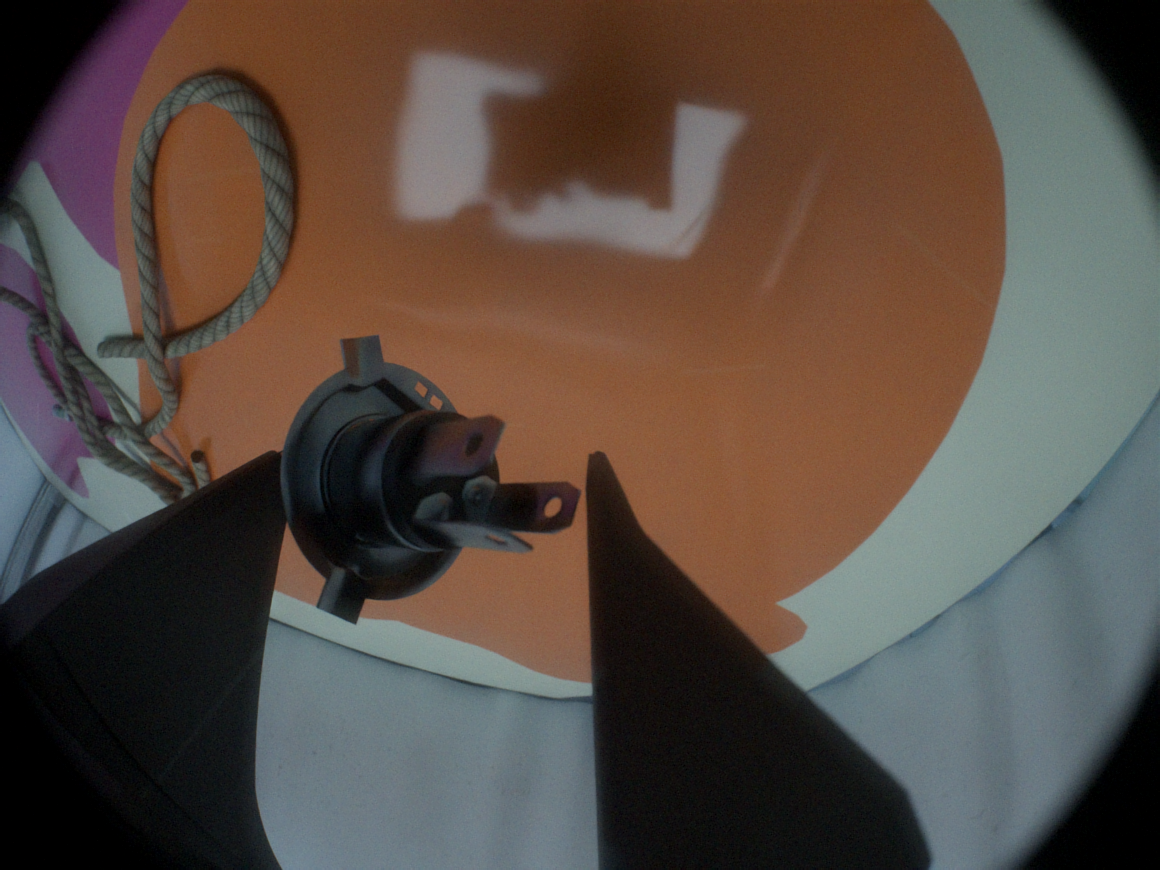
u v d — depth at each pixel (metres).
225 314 0.167
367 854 0.356
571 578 0.303
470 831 0.416
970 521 0.230
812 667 0.418
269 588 0.083
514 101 0.117
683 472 0.220
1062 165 0.087
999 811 0.156
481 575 0.315
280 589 0.425
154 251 0.149
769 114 0.111
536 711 0.554
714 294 0.156
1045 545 0.234
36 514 0.409
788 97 0.106
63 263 0.152
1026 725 0.184
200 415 0.234
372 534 0.074
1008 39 0.065
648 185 0.133
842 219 0.129
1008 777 0.172
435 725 0.506
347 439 0.077
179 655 0.054
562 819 0.445
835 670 0.429
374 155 0.130
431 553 0.093
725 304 0.158
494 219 0.145
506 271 0.158
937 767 0.255
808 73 0.099
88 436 0.235
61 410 0.253
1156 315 0.102
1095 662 0.145
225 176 0.131
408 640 0.456
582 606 0.333
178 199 0.136
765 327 0.162
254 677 0.073
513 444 0.218
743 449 0.206
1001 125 0.089
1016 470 0.196
